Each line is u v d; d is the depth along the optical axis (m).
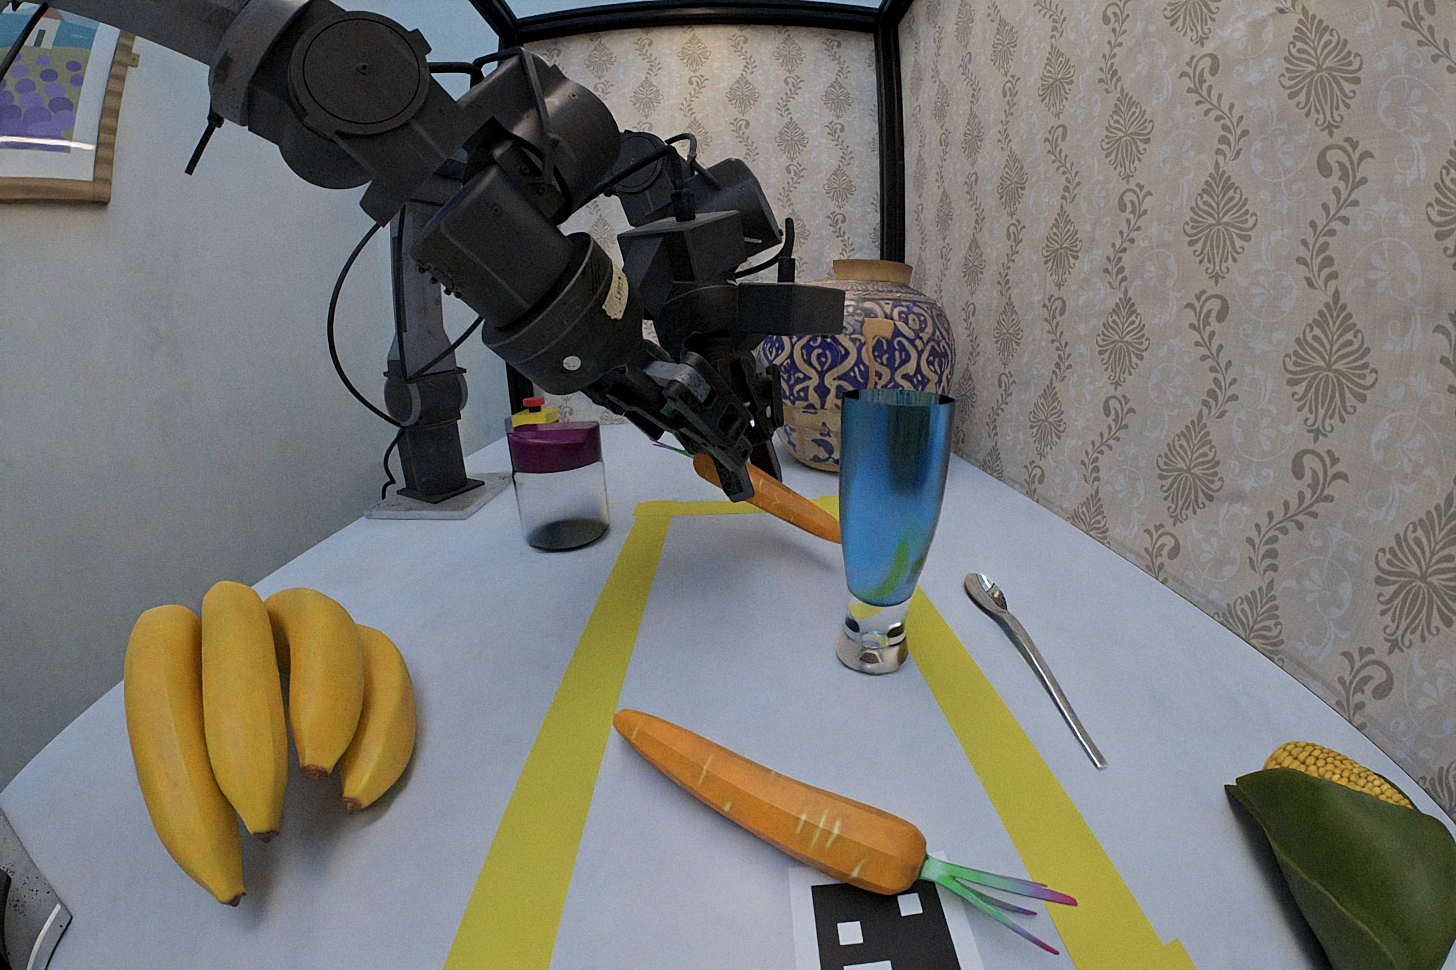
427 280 0.436
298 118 0.094
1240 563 0.220
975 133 0.513
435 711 0.203
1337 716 0.124
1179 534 0.278
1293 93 0.120
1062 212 0.384
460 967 0.090
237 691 0.107
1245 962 0.053
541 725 0.203
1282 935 0.052
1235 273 0.209
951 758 0.179
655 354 0.226
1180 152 0.228
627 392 0.243
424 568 0.351
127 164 0.247
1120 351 0.336
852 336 0.484
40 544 0.189
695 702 0.224
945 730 0.195
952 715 0.204
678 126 0.764
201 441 0.456
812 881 0.131
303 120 0.096
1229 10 0.134
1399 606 0.100
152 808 0.065
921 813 0.154
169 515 0.395
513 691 0.225
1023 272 0.468
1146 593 0.282
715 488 0.546
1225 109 0.176
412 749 0.170
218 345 0.478
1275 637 0.184
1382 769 0.079
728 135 0.773
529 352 0.192
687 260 0.234
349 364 0.805
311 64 0.086
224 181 0.426
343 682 0.149
